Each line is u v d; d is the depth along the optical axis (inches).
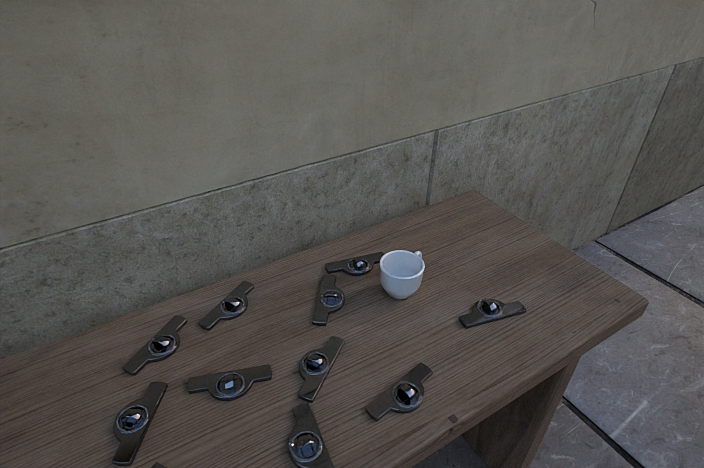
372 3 27.06
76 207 24.06
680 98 53.89
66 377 21.77
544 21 35.42
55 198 23.29
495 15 32.51
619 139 51.15
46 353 22.86
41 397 20.91
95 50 20.99
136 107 23.13
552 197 49.82
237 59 24.57
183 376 21.90
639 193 61.58
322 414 20.42
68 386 21.38
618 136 50.68
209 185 27.46
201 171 26.74
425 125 34.35
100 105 22.23
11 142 21.08
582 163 49.52
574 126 45.04
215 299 25.99
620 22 40.51
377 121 31.74
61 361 22.49
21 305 25.15
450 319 25.02
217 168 27.18
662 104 52.30
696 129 60.81
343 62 28.03
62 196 23.42
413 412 20.56
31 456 18.76
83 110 21.96
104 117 22.59
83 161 23.11
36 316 25.92
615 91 45.74
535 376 22.42
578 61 40.17
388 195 36.08
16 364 22.32
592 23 38.56
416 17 29.15
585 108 44.46
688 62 50.59
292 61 26.26
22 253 23.80
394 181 35.64
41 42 19.81
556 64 38.80
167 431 19.69
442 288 26.95
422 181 37.35
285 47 25.63
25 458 18.69
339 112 29.72
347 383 21.71
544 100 40.62
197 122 25.16
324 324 24.47
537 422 29.94
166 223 27.24
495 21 32.80
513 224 32.19
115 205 25.09
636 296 26.63
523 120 40.29
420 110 33.33
